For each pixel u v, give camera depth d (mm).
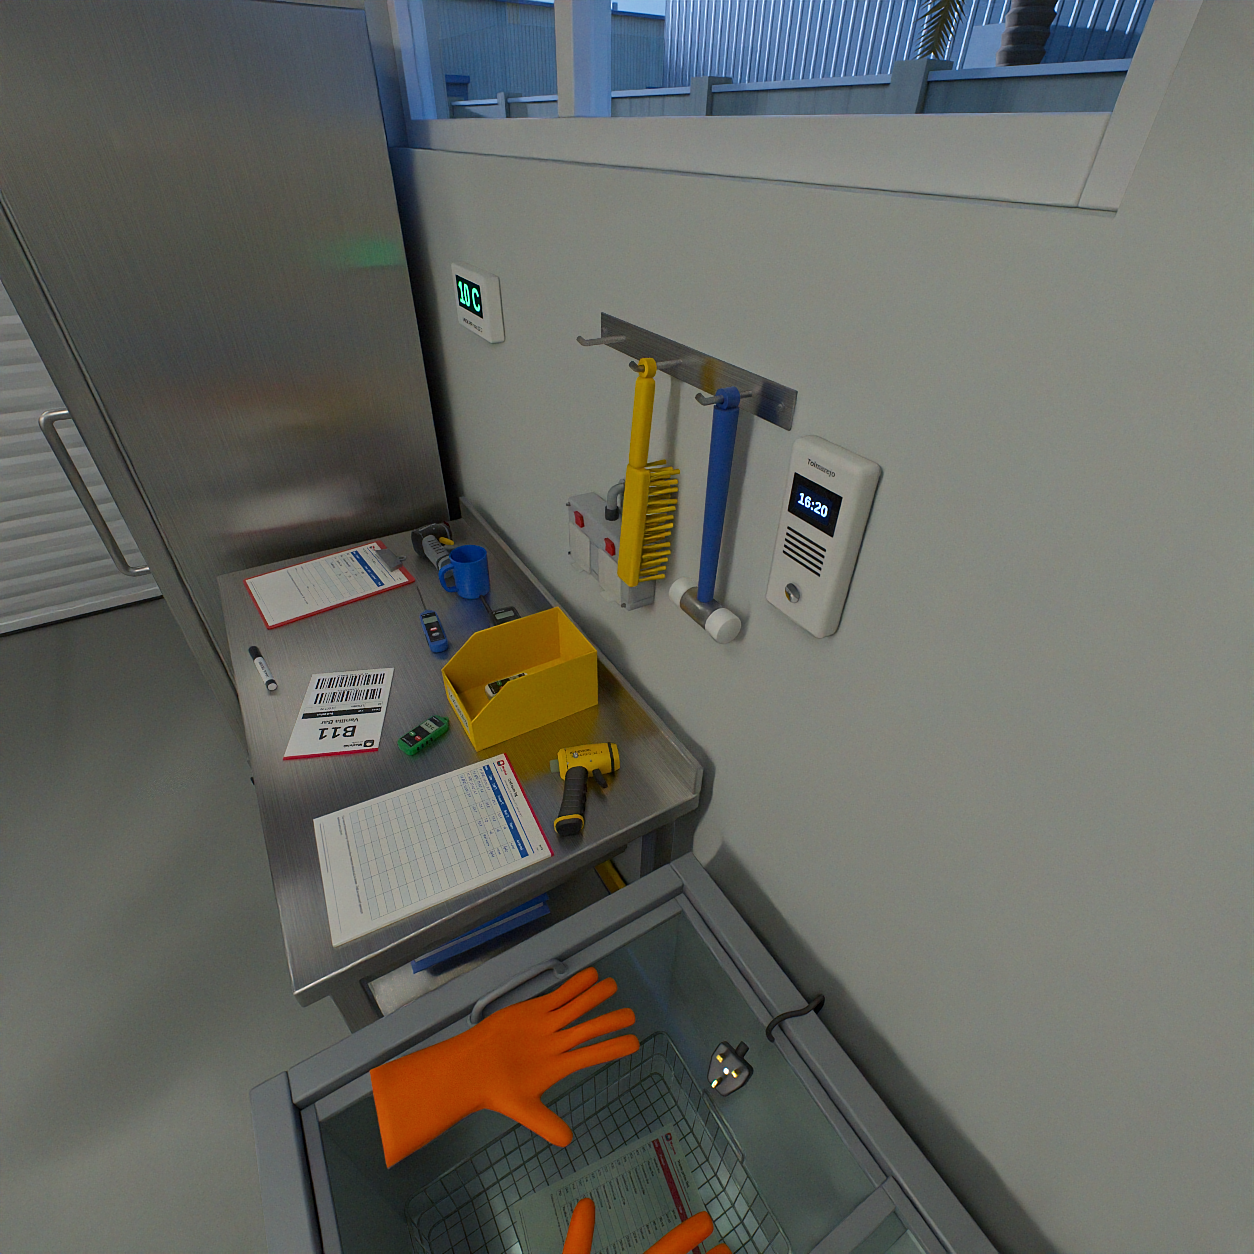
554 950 866
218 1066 1505
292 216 1249
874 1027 851
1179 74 336
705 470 796
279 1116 715
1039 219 410
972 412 485
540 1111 722
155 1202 1314
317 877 887
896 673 630
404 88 1380
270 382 1378
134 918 1782
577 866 941
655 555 893
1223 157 332
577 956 879
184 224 1176
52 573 2715
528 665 1227
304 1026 1576
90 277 1150
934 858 662
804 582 659
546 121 946
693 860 977
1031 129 437
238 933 1754
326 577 1469
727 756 968
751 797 944
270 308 1309
